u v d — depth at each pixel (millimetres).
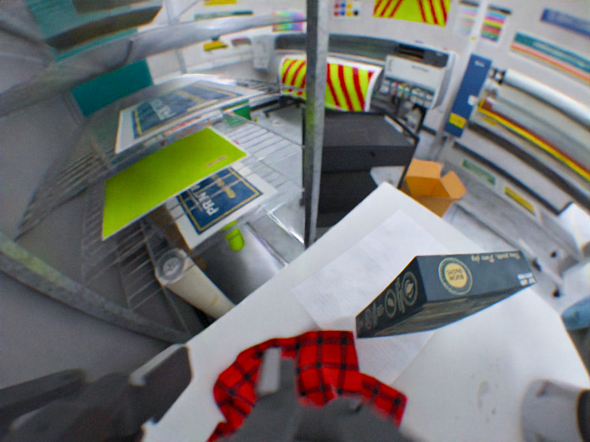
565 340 170
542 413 99
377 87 1549
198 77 634
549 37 751
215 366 224
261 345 247
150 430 148
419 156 2226
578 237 1291
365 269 324
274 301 293
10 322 86
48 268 161
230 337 254
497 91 1574
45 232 211
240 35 2112
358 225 385
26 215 154
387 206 418
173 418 167
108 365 202
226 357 234
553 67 887
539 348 180
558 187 751
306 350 231
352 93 1688
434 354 222
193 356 230
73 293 191
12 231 135
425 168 1376
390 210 410
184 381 68
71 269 248
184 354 75
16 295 108
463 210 1622
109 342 242
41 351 106
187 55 1859
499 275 109
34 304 131
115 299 353
